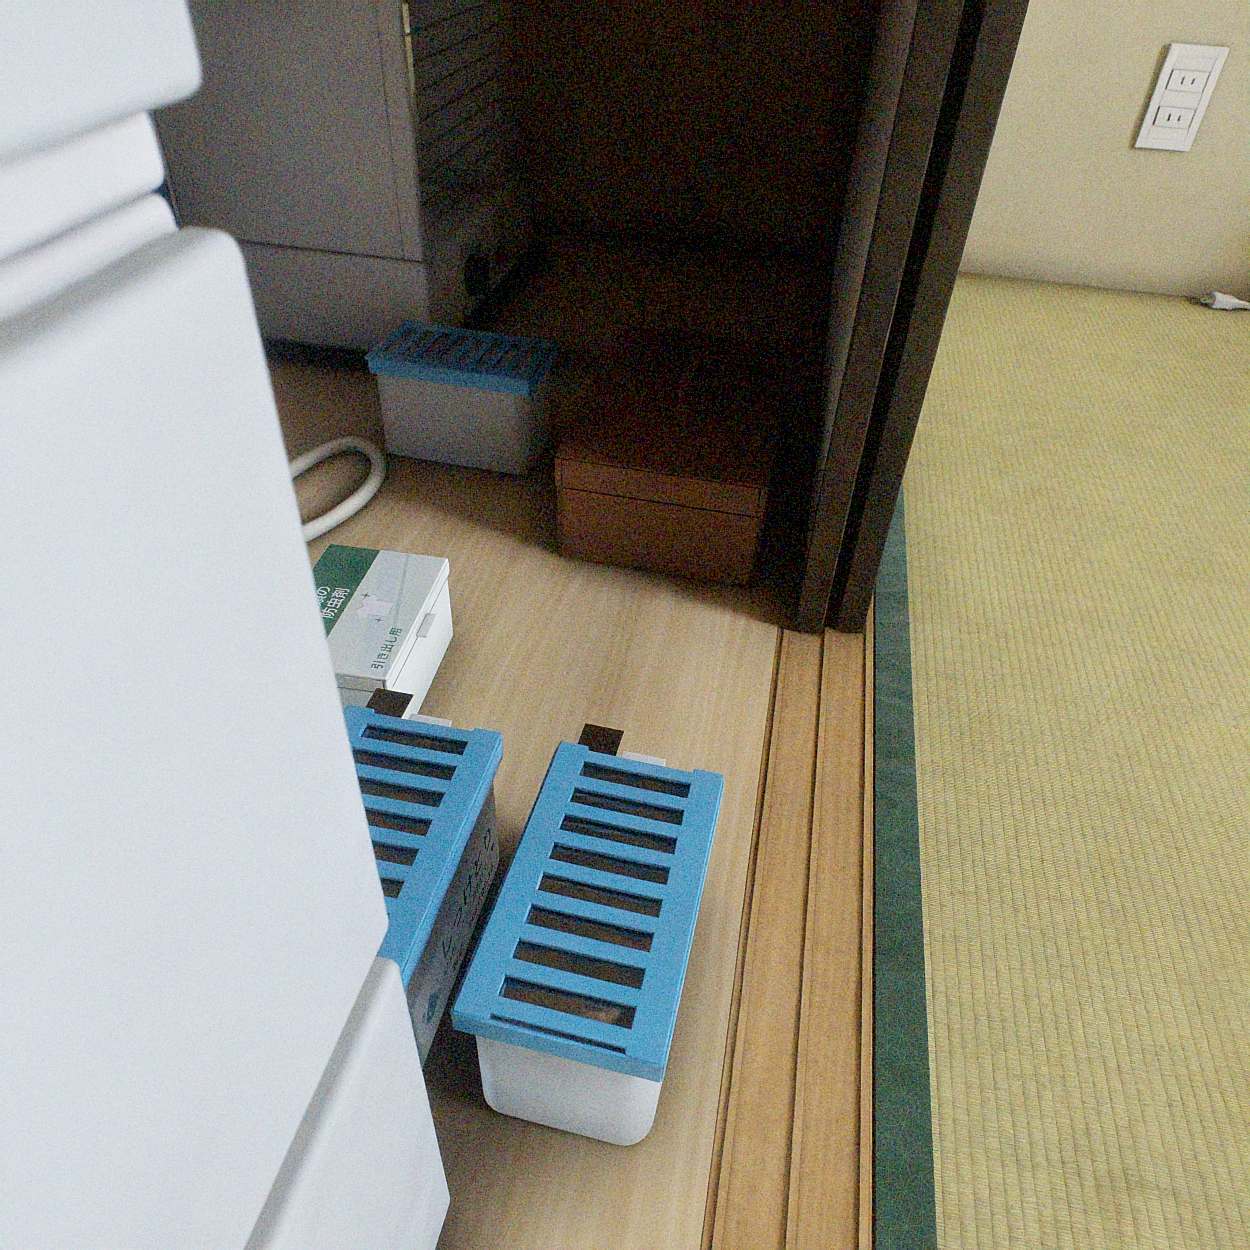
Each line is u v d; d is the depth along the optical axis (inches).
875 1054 20.37
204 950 7.20
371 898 10.62
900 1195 18.25
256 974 8.12
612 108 56.91
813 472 37.22
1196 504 38.57
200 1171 7.69
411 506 35.93
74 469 5.06
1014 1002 21.45
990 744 27.64
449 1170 18.26
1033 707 28.93
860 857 24.34
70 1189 6.03
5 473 4.61
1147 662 30.79
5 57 4.24
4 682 4.82
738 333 49.94
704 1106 19.39
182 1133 7.31
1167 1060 20.56
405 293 42.24
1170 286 57.14
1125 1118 19.57
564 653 29.89
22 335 4.79
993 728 28.15
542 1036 16.02
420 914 17.66
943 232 22.91
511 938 17.36
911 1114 19.43
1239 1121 19.63
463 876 20.27
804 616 30.63
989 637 31.42
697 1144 18.82
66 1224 6.05
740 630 31.14
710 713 28.12
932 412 43.87
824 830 24.96
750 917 22.77
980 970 22.02
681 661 29.84
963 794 26.13
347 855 9.72
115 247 5.80
